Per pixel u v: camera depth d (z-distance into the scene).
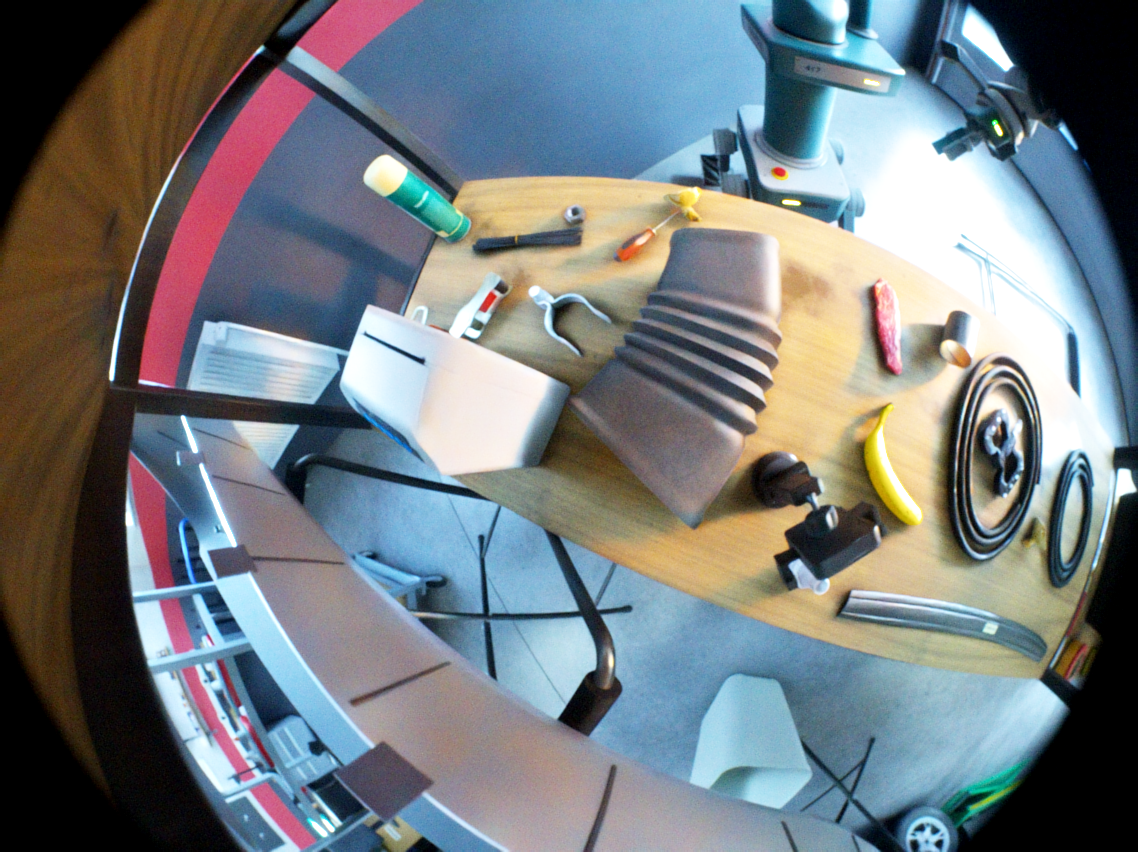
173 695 0.868
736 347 0.316
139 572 1.214
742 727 0.619
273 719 1.584
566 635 1.190
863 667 0.703
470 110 0.667
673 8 0.447
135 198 0.079
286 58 0.178
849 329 0.339
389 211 0.853
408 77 0.490
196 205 0.405
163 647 1.072
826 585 0.284
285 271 0.794
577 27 0.496
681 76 0.732
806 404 0.364
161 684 0.826
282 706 1.763
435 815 0.251
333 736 0.322
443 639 1.430
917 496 0.282
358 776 0.099
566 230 0.497
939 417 0.271
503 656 1.294
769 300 0.303
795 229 0.368
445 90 0.574
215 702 1.192
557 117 0.799
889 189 0.723
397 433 0.305
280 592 0.215
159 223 0.177
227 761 0.860
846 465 0.336
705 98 0.848
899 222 0.724
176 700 0.863
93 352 0.092
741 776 0.630
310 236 0.755
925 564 0.261
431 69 0.497
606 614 1.033
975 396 0.228
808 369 0.364
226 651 0.488
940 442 0.269
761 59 0.650
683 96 0.826
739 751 0.525
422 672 0.230
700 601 1.011
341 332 1.182
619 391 0.363
